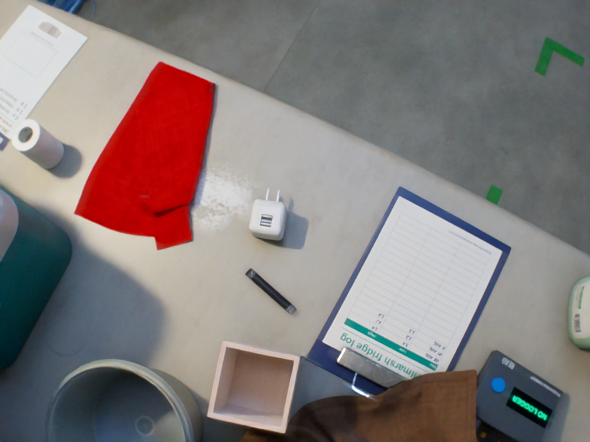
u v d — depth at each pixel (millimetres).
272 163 693
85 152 703
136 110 713
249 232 674
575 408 614
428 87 1671
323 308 652
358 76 1683
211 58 1709
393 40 1711
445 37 1712
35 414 626
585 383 620
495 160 1614
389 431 616
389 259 658
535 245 662
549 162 1610
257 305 654
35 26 752
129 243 674
